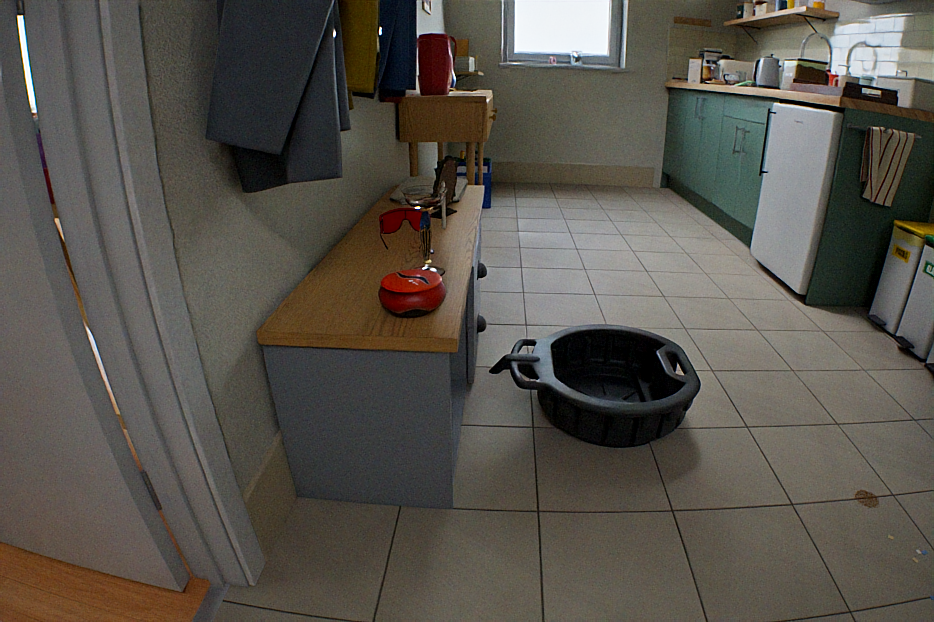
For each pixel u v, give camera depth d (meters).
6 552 0.868
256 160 0.828
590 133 4.151
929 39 1.689
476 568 0.949
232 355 0.865
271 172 0.852
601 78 3.951
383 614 0.850
